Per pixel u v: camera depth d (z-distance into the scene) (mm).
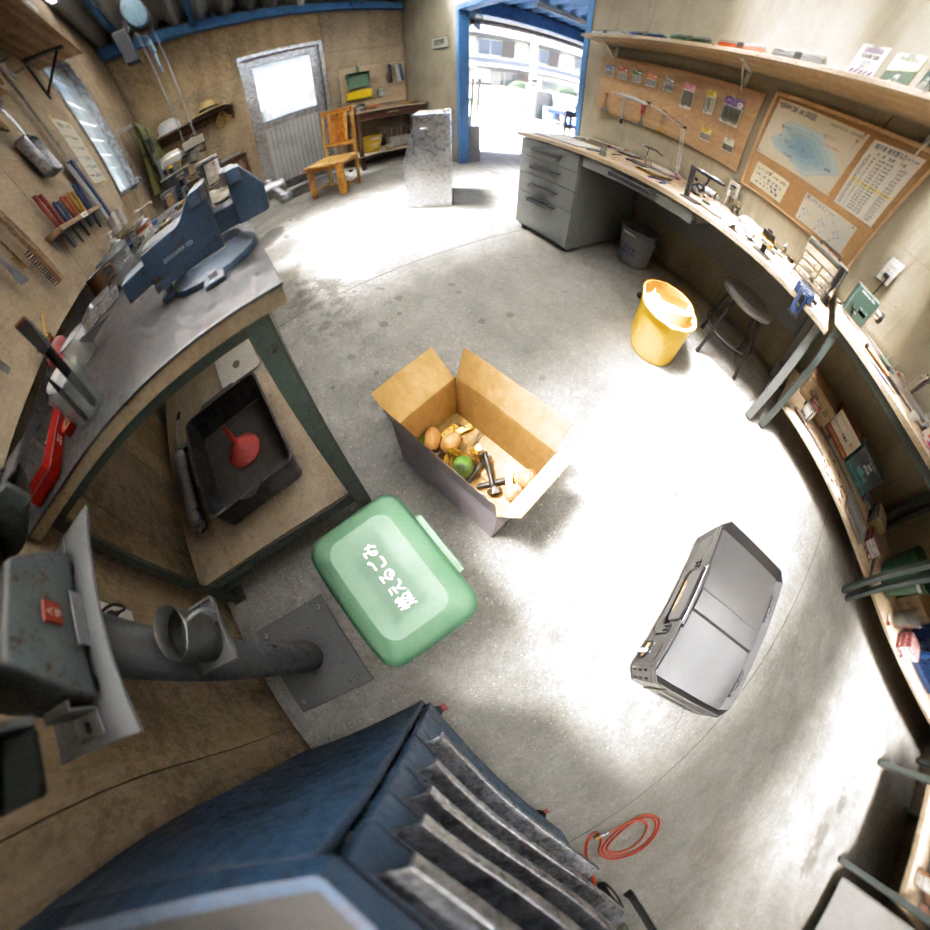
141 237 606
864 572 679
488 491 1111
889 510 685
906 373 452
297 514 891
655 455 1195
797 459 1184
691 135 812
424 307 1518
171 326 335
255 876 58
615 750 753
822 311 653
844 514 830
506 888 116
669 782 636
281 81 1256
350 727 818
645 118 941
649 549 1049
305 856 86
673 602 914
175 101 794
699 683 701
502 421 1077
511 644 942
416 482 1160
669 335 1195
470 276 1624
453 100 1876
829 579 882
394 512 684
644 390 1322
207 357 379
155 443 955
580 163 1174
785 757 513
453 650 937
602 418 1261
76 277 390
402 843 151
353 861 93
